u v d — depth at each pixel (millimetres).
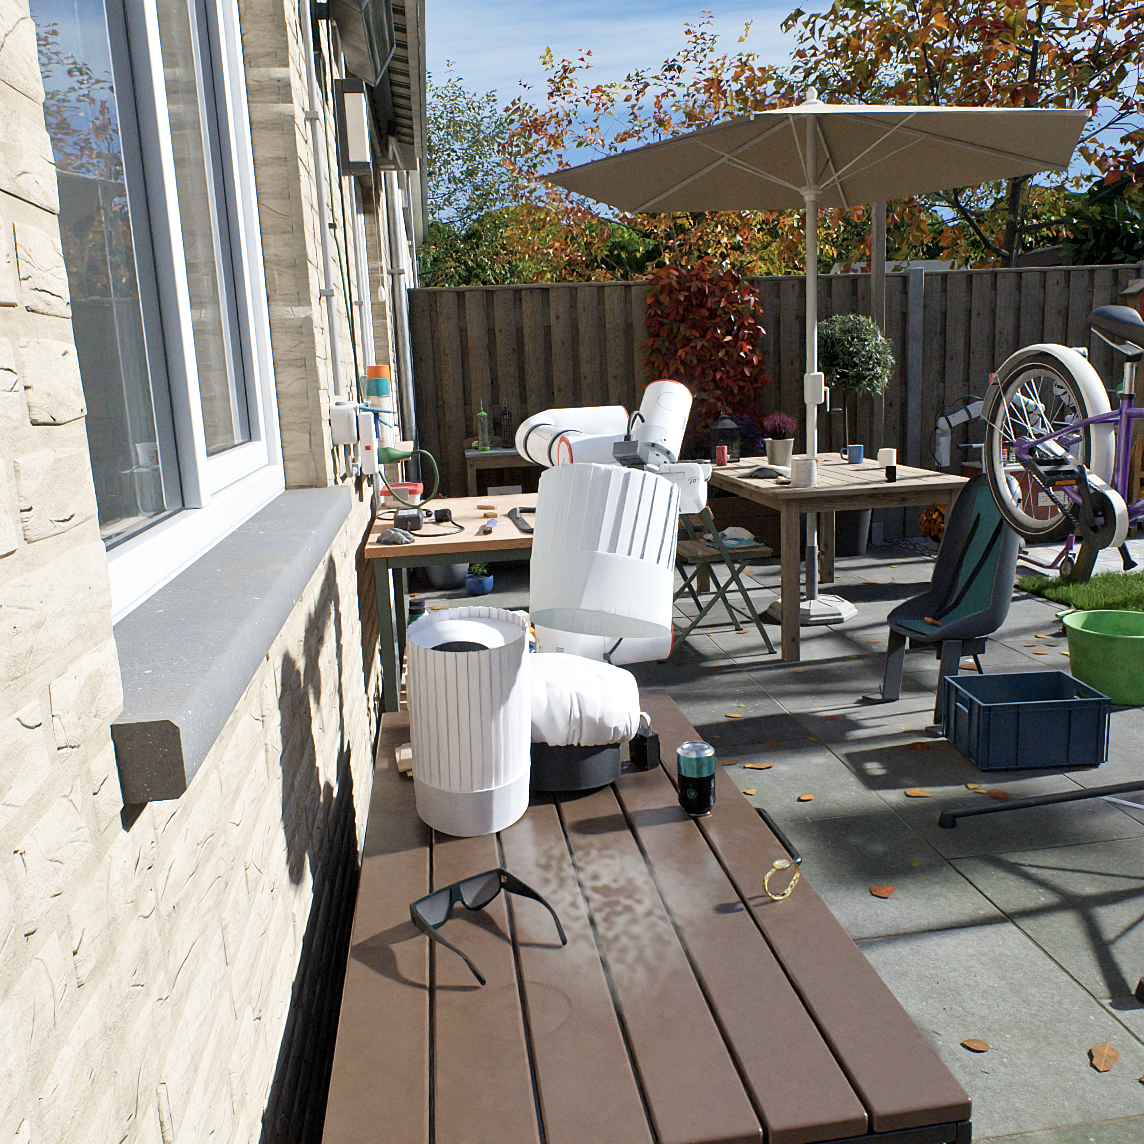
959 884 2472
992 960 2159
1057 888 2435
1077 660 3734
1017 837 2699
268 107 1901
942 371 7050
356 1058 1032
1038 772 3107
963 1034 1929
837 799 2982
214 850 902
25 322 560
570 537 1326
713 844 1459
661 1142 904
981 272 6922
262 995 1057
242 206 1879
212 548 1340
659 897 1321
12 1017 480
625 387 6726
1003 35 11221
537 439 1871
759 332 6697
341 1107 964
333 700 1882
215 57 1783
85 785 601
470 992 1134
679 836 1487
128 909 651
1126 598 5072
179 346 1277
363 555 2776
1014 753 3115
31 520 545
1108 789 2568
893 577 5910
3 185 536
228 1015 908
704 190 5521
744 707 3809
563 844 1478
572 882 1367
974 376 7056
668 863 1408
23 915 505
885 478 4496
